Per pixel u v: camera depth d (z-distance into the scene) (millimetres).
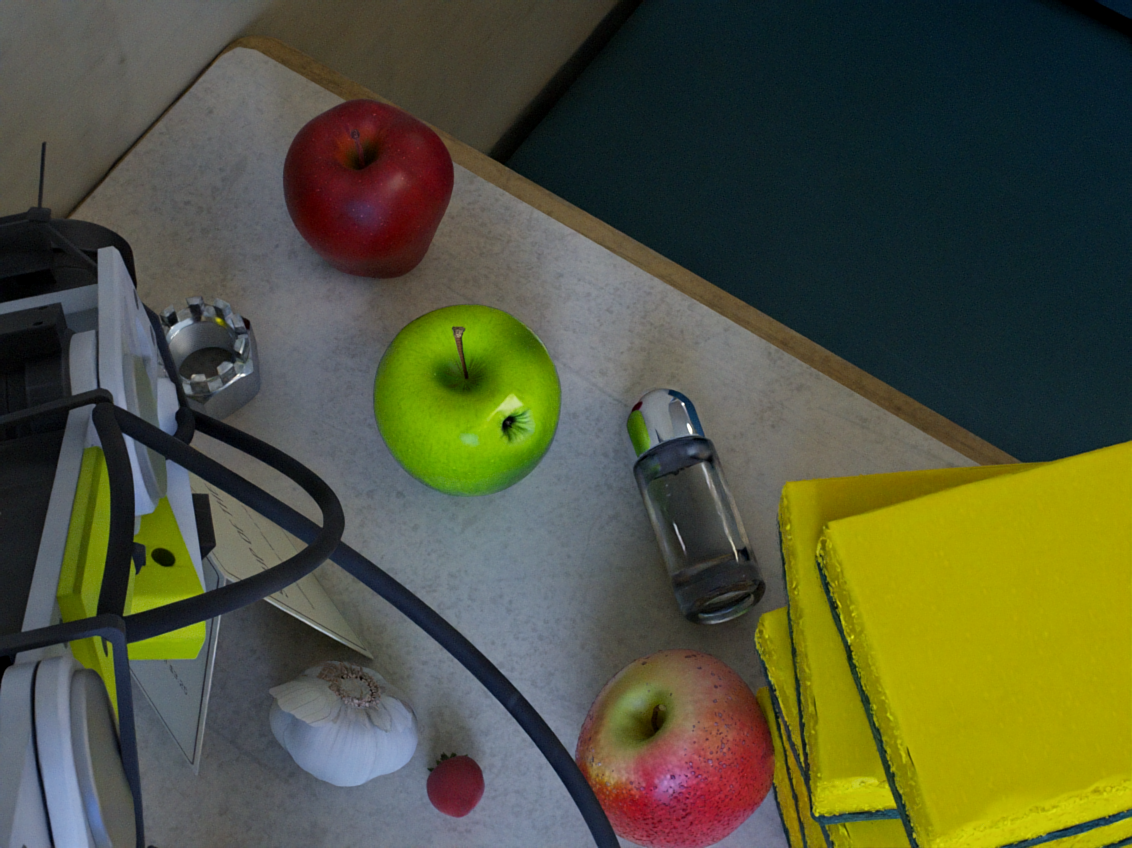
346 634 844
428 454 841
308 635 866
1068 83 1348
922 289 1276
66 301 611
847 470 895
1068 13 1380
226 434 636
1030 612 639
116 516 449
